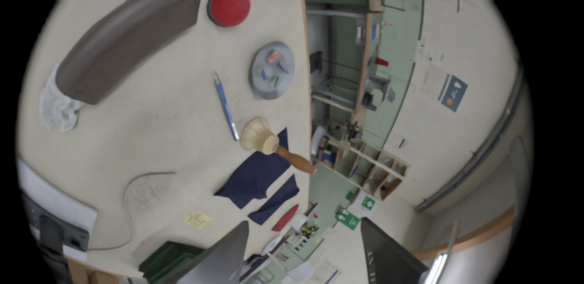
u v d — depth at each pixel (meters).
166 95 0.181
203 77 0.211
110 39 0.057
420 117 1.517
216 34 0.188
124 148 0.158
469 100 0.789
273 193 0.585
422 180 1.950
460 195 1.298
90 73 0.059
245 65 0.254
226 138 0.302
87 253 0.097
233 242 0.079
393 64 1.426
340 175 3.204
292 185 0.689
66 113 0.065
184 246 0.324
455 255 0.725
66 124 0.068
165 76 0.167
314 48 1.735
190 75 0.194
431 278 0.704
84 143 0.102
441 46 0.798
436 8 0.557
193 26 0.158
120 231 0.176
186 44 0.166
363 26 1.023
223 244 0.068
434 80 1.099
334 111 2.705
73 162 0.089
